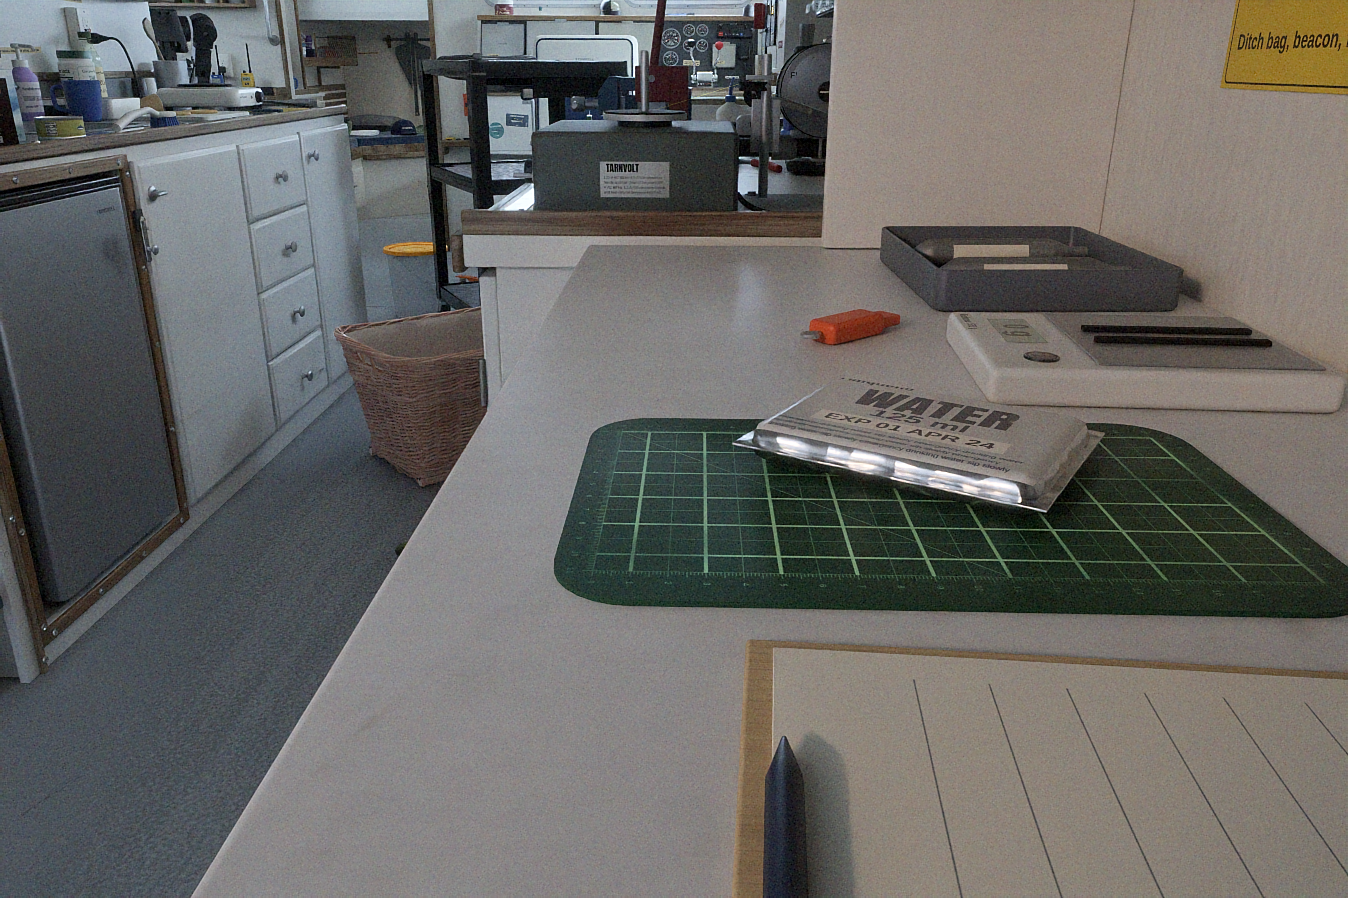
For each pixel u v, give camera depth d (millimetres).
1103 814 233
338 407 3380
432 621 323
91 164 2044
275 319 2903
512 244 1033
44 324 1892
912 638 314
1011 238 844
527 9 5643
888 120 918
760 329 674
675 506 401
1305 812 234
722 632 317
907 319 701
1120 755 253
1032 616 327
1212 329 575
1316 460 455
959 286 712
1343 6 594
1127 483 424
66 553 1966
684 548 366
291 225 3010
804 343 641
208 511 2562
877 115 917
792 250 954
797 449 428
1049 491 391
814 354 617
